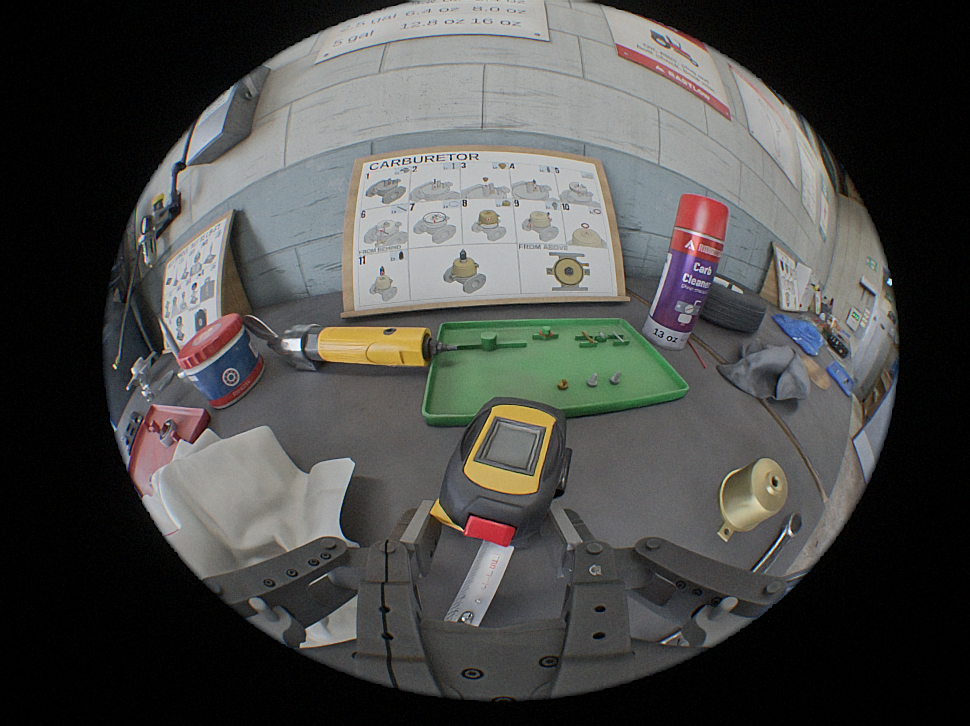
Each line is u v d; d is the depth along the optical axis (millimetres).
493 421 97
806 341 268
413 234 307
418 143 282
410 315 328
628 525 99
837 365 187
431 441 158
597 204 339
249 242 297
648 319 278
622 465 138
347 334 196
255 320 188
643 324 318
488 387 202
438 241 315
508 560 79
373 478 126
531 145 314
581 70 172
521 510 64
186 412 109
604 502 115
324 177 276
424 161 284
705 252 177
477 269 330
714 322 320
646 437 156
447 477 76
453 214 310
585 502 117
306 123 171
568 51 126
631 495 117
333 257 390
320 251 374
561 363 232
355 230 290
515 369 223
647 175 360
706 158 304
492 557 81
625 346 259
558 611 54
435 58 134
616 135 296
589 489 125
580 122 278
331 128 205
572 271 352
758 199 364
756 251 512
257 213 264
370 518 101
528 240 334
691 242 182
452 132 278
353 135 234
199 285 223
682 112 214
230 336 148
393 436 158
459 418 162
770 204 366
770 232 452
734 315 285
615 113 255
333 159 257
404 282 317
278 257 348
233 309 316
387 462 139
